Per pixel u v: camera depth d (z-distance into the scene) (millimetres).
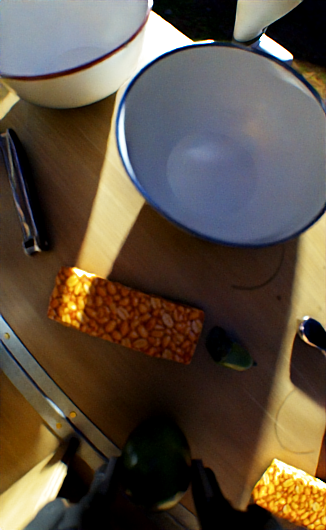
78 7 148
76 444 137
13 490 123
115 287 139
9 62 143
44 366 146
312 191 122
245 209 158
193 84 137
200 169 161
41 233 144
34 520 62
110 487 87
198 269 157
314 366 153
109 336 136
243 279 157
